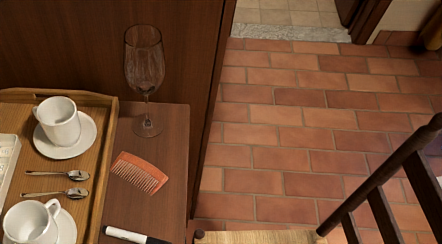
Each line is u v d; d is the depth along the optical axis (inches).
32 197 24.65
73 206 24.36
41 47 27.07
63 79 29.92
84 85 30.41
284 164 63.31
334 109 69.54
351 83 72.70
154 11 23.86
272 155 64.17
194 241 37.83
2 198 23.92
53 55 27.69
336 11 83.32
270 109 69.17
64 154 25.60
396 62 75.66
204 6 23.32
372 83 72.77
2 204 23.97
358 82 72.86
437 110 69.59
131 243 23.56
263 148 64.86
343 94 71.27
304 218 58.49
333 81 72.89
